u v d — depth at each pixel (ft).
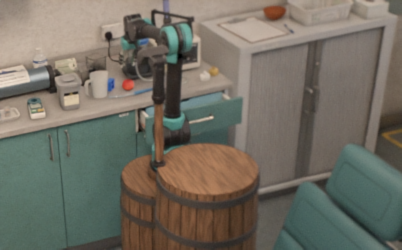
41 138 10.925
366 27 11.959
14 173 11.106
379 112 12.923
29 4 11.870
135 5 12.354
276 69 12.034
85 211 11.803
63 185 11.444
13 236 11.683
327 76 12.353
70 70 12.207
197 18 12.774
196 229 8.217
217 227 8.135
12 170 11.071
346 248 6.805
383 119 14.962
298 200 7.532
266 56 11.861
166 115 9.511
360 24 11.899
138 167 10.301
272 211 12.977
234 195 7.965
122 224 10.398
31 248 11.894
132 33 10.108
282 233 7.768
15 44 12.149
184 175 8.341
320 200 7.240
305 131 12.802
